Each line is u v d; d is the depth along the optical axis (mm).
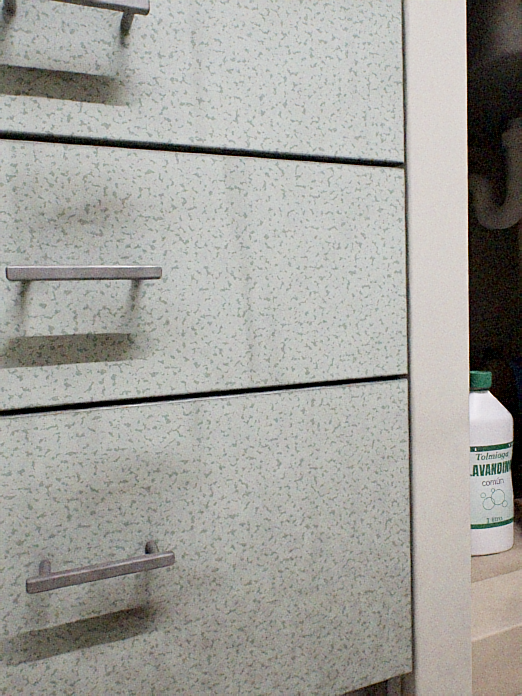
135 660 425
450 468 528
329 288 471
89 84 392
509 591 667
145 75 406
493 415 754
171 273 420
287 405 462
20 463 388
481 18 672
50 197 387
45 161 384
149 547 415
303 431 468
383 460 499
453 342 522
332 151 465
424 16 492
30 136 383
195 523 437
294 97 450
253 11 434
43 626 399
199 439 435
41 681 401
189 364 429
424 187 501
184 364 428
